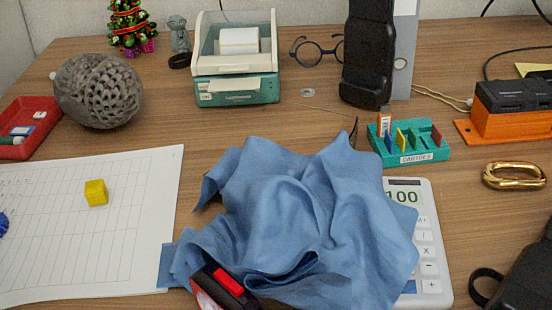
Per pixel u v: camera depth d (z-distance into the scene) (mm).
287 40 812
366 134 555
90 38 827
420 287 353
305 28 862
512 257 390
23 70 821
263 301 356
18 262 373
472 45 787
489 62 728
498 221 429
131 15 718
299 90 653
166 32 847
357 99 593
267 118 588
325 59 743
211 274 310
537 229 418
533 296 285
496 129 532
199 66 577
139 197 459
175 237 414
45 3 824
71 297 345
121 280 367
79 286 356
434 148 503
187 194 465
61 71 533
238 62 584
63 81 524
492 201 453
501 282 329
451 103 613
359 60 588
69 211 437
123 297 353
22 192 456
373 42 563
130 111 548
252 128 569
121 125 576
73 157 516
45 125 548
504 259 389
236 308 286
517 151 524
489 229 420
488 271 369
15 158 502
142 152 524
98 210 440
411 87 658
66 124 577
